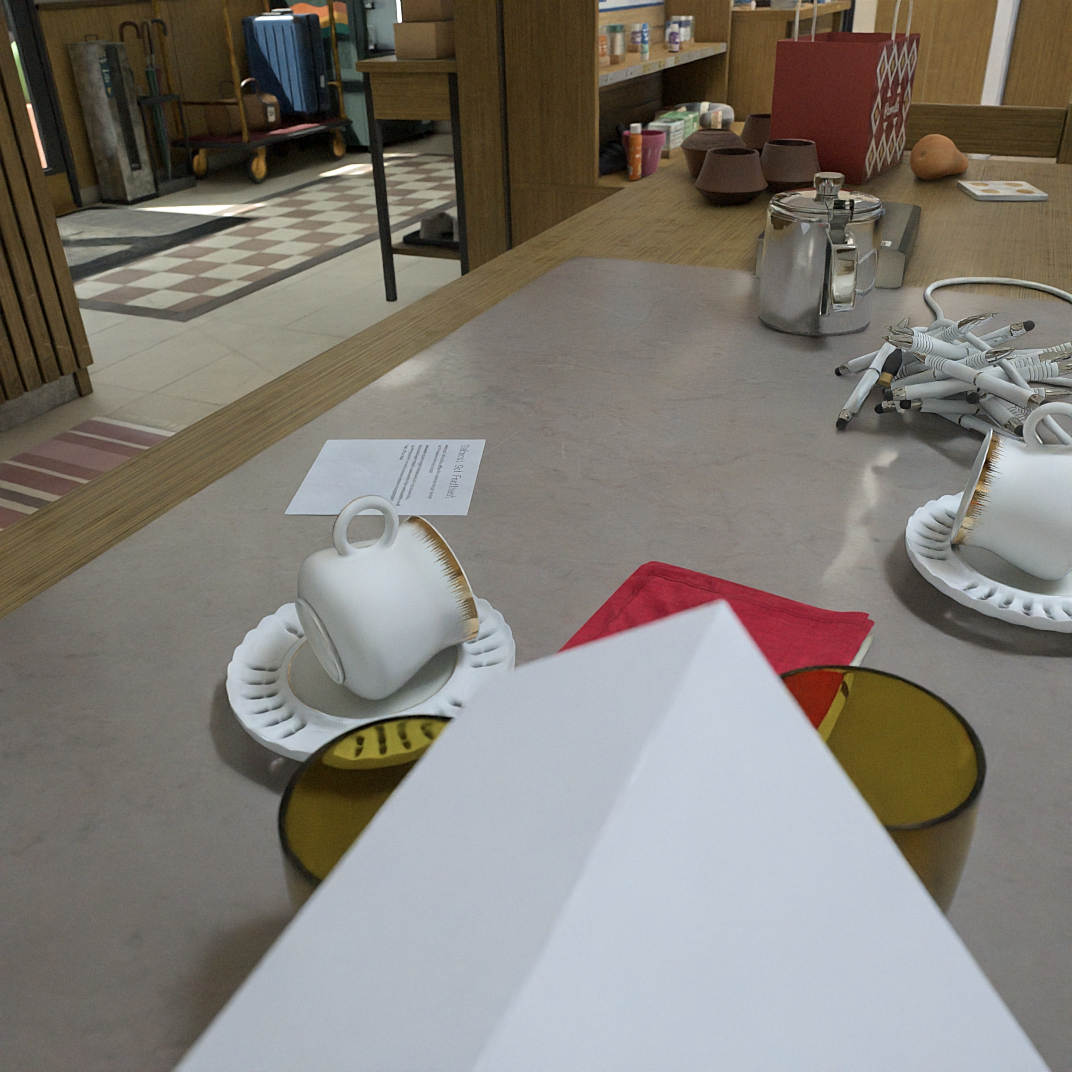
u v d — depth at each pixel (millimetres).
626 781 132
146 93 5572
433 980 116
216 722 449
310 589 414
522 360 849
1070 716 434
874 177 1520
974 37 5499
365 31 6142
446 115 3130
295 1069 115
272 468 679
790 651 467
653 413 741
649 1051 114
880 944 161
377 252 4219
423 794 167
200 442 723
